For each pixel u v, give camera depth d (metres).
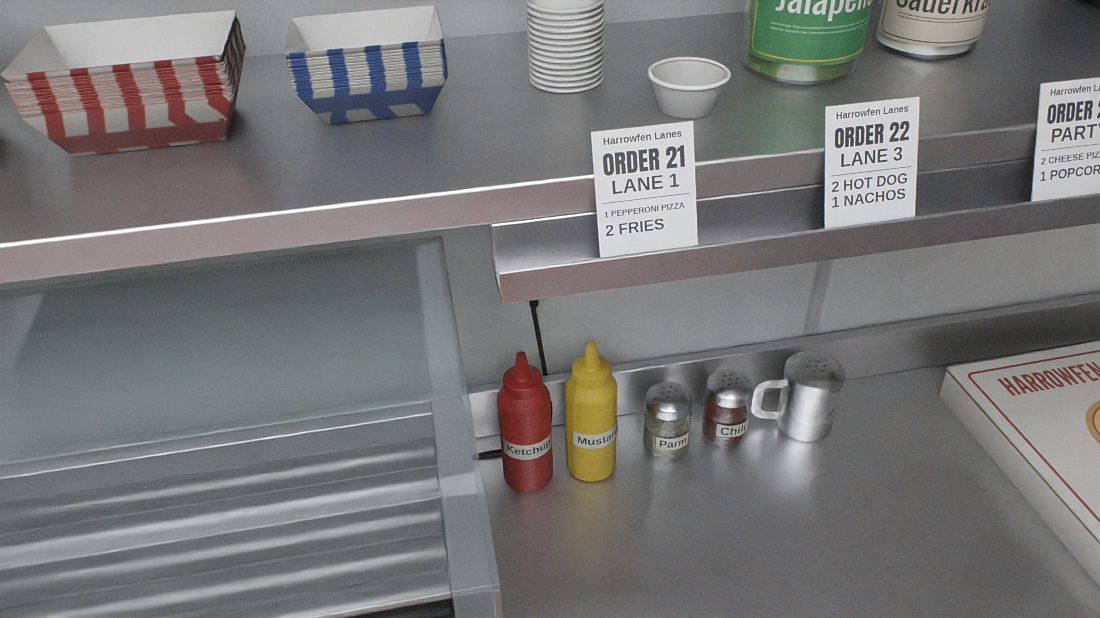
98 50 0.644
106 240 0.534
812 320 1.121
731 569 0.924
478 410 1.061
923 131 0.614
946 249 1.090
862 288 1.103
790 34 0.658
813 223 0.636
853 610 0.880
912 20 0.705
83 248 0.534
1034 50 0.736
